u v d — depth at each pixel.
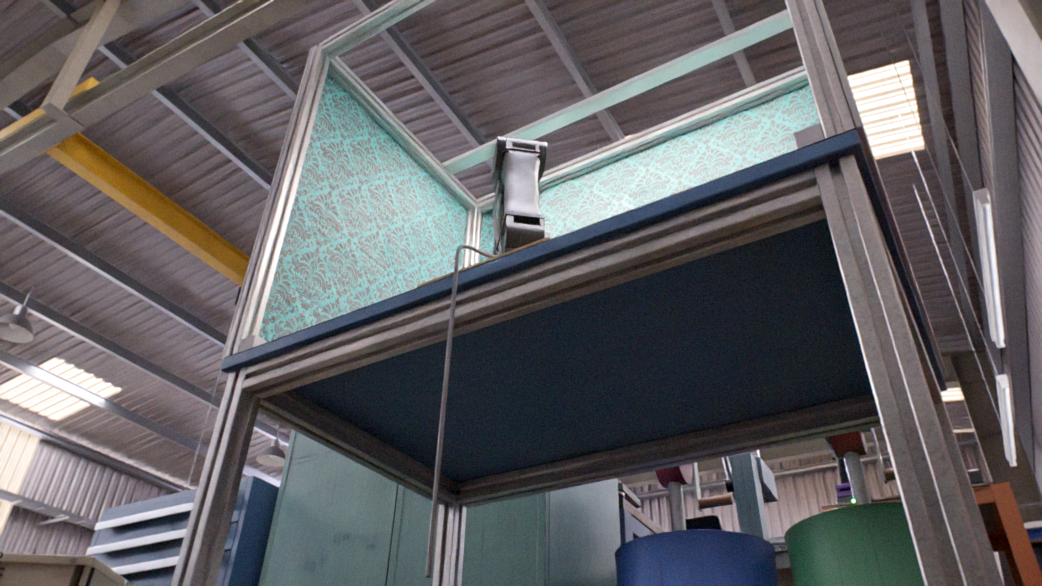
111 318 9.253
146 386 10.439
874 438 1.643
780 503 11.232
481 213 2.002
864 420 1.175
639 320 1.034
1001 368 8.642
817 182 0.778
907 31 5.341
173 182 7.707
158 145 7.341
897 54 5.513
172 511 2.320
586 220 1.787
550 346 1.095
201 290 9.045
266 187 7.622
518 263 0.938
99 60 6.609
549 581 1.711
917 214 6.936
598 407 1.248
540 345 1.093
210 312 9.345
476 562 1.805
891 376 0.648
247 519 2.209
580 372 1.154
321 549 2.062
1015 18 1.747
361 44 6.167
